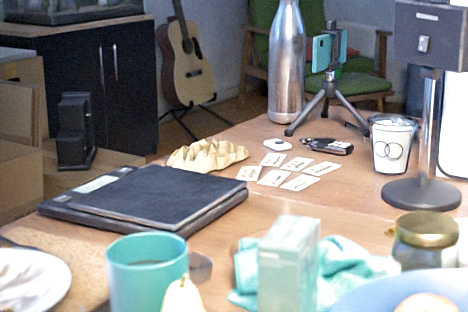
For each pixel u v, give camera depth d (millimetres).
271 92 1486
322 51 1386
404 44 1061
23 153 2182
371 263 876
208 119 4367
